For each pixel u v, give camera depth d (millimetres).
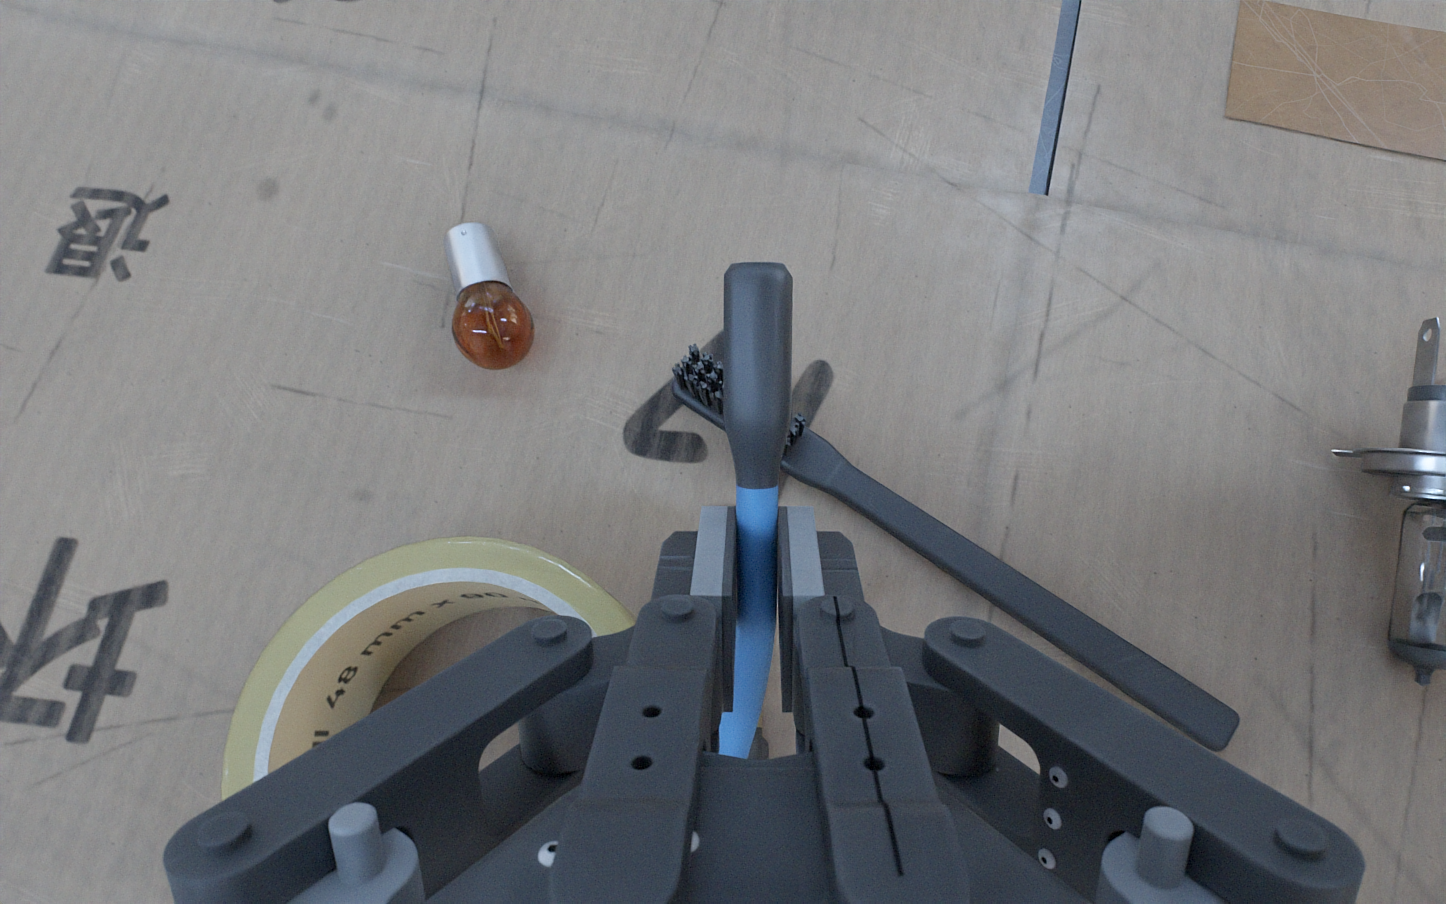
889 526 263
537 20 321
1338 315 282
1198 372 279
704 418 280
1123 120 302
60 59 325
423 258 300
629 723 114
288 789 112
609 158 306
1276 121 299
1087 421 276
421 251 301
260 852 103
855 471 268
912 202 298
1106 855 111
